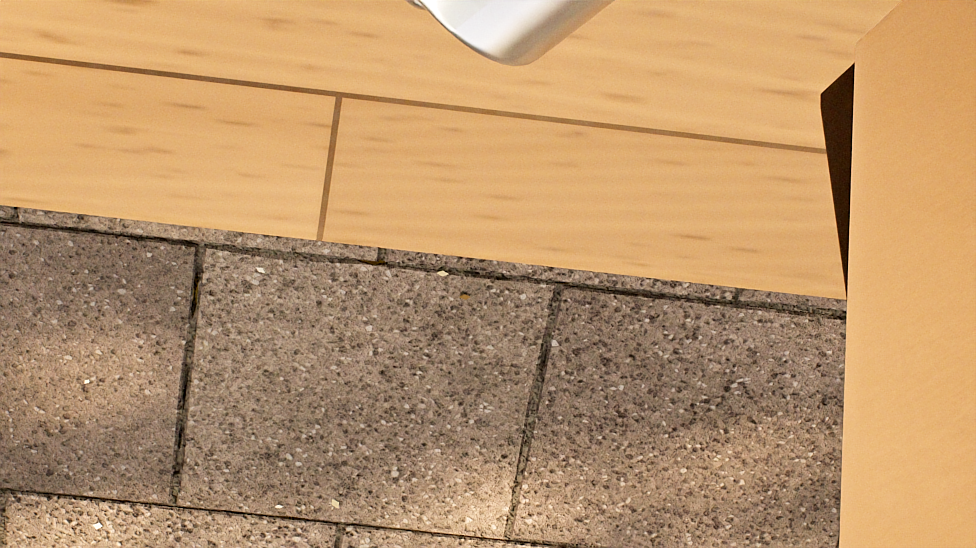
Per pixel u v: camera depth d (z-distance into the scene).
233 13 0.177
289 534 1.373
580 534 1.376
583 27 0.177
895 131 0.071
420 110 0.181
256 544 1.377
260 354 1.301
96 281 1.273
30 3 0.176
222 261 1.266
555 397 1.319
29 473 1.346
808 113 0.182
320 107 0.181
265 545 1.378
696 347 1.301
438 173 0.184
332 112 0.181
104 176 0.184
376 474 1.349
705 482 1.354
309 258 1.267
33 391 1.314
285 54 0.178
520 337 1.296
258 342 1.297
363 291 1.278
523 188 0.185
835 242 0.188
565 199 0.186
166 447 1.337
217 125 0.182
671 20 0.177
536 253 0.189
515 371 1.309
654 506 1.364
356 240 0.188
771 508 1.365
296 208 0.186
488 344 1.299
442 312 1.286
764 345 1.300
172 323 1.288
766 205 0.186
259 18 0.177
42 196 0.186
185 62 0.179
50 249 1.261
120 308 1.283
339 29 0.177
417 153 0.183
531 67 0.179
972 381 0.053
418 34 0.178
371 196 0.186
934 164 0.066
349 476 1.350
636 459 1.344
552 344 1.299
